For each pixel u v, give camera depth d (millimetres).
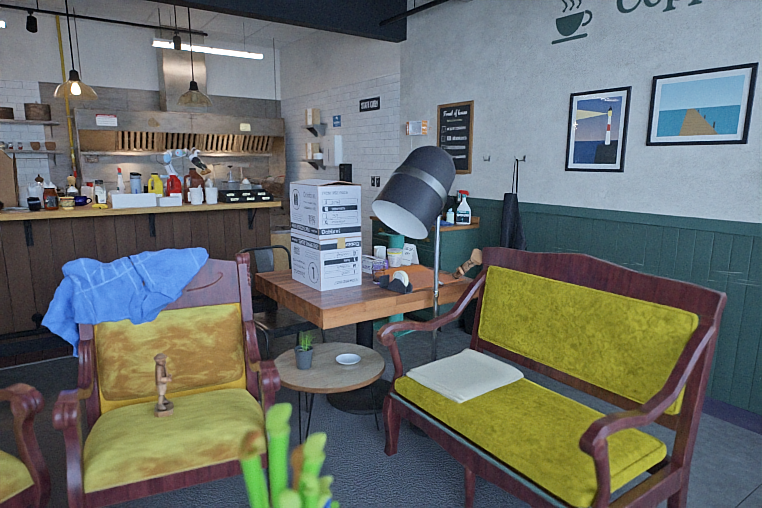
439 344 3904
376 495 2124
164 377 1919
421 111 4661
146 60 6188
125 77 6089
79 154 5427
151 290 2113
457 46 4186
